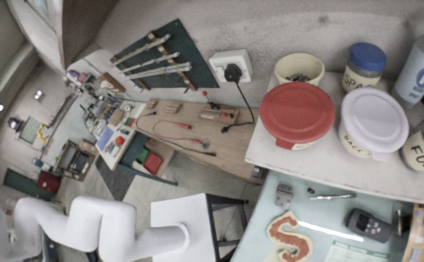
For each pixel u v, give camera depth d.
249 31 0.275
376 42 0.142
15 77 1.698
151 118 0.834
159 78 0.646
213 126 0.578
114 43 0.525
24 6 0.389
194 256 0.386
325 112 0.158
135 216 0.307
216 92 0.559
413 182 0.082
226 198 0.693
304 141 0.154
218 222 1.079
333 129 0.197
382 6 0.091
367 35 0.146
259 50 0.308
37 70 2.671
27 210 0.167
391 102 0.114
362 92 0.145
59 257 0.826
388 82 0.168
